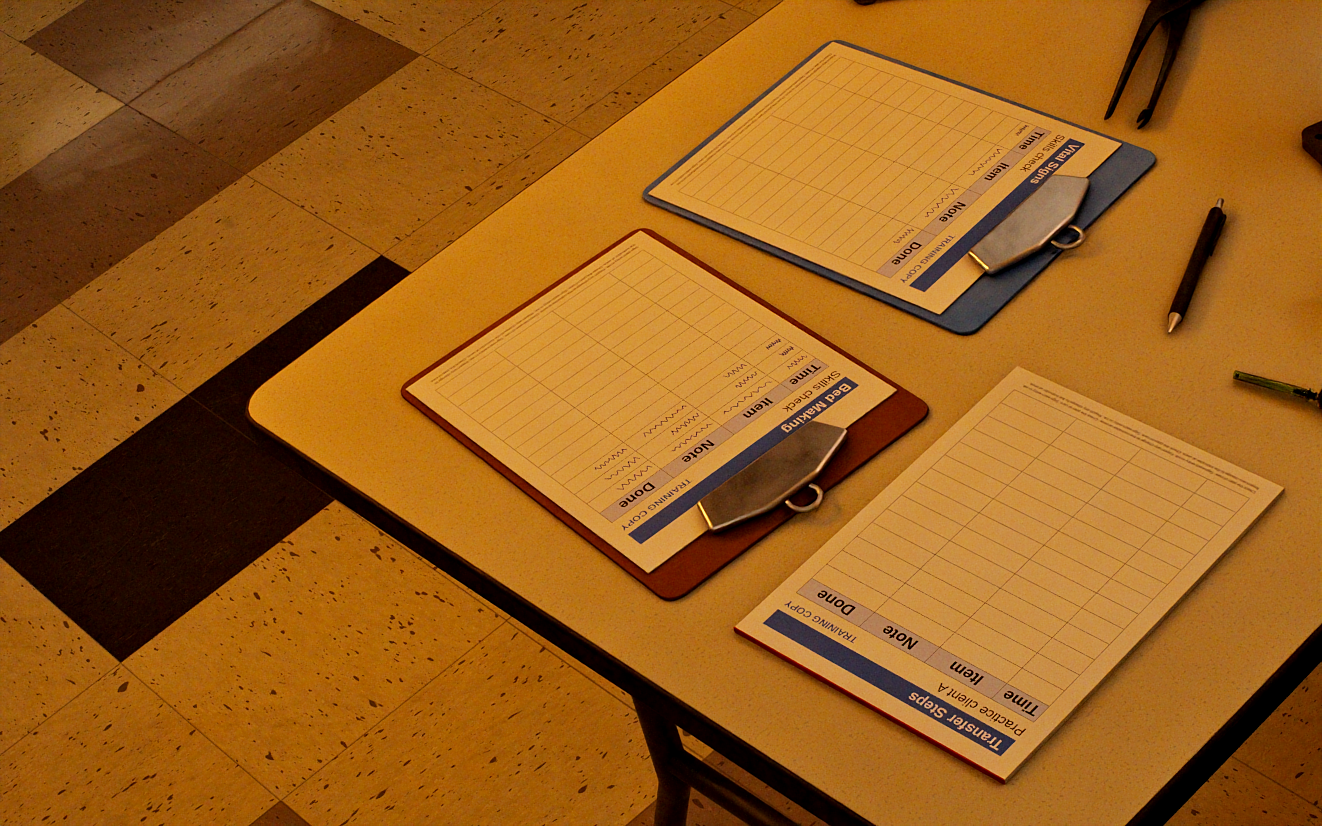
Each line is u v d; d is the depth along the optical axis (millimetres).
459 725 2669
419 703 2703
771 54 2097
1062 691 1550
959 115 1980
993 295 1824
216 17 3786
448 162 3391
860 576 1654
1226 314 1765
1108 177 1892
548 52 3530
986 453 1710
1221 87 1948
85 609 2913
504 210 2018
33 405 3205
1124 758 1509
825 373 1799
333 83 3587
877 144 1974
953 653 1591
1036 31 2048
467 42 3590
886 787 1531
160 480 3049
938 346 1802
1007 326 1802
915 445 1736
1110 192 1879
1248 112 1920
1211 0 2032
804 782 1549
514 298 1937
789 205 1942
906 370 1791
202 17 3795
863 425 1755
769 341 1835
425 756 2647
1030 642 1584
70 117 3674
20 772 2747
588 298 1911
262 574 2895
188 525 2980
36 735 2783
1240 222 1831
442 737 2662
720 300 1879
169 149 3556
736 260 1915
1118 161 1903
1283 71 1947
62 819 2684
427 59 3580
